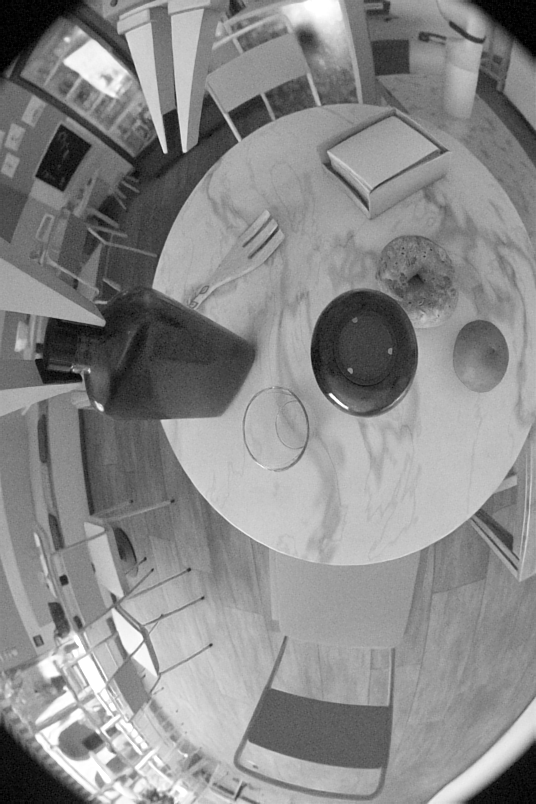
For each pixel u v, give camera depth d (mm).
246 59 341
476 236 172
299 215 258
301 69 383
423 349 203
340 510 230
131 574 1500
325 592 493
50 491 1354
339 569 484
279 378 261
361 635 446
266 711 317
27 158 795
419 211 200
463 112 228
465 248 180
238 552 1114
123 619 882
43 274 65
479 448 175
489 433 171
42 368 90
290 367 257
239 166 301
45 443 1392
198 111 108
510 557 263
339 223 238
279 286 265
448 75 165
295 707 323
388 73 785
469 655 576
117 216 1877
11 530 1036
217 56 889
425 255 179
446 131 275
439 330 196
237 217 294
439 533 187
